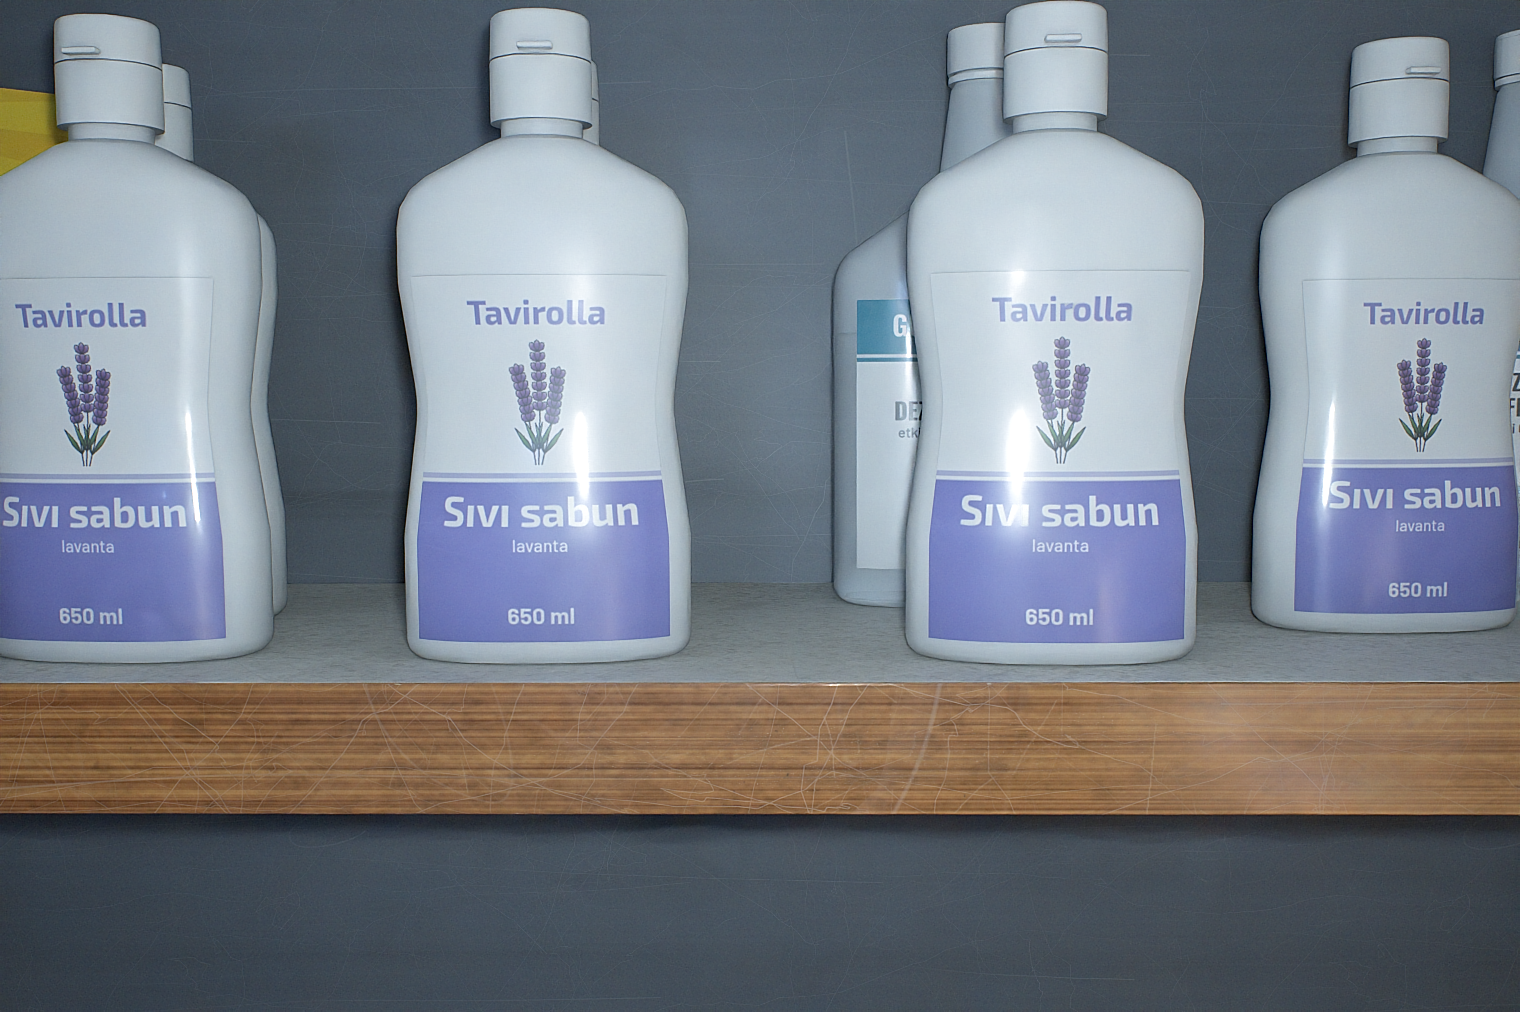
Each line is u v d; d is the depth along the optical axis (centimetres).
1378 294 56.5
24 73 71.6
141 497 52.5
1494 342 57.3
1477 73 70.2
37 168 52.1
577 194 51.3
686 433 72.4
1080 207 50.5
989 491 51.7
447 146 71.5
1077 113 51.6
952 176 51.6
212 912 75.0
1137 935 74.1
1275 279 58.1
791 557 72.9
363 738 50.0
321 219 71.9
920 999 74.6
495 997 75.1
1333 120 70.5
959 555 52.0
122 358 52.2
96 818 74.7
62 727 50.2
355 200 71.8
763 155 71.2
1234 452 72.0
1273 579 58.9
